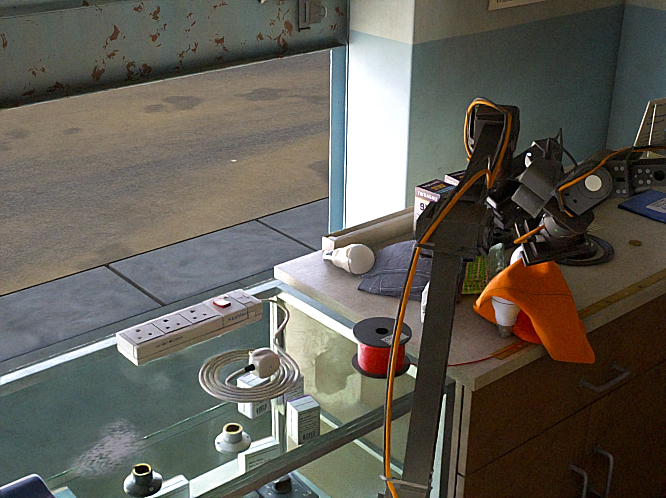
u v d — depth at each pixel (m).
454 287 1.171
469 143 1.656
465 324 1.688
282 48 2.372
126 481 1.607
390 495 1.140
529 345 1.626
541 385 1.702
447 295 1.172
